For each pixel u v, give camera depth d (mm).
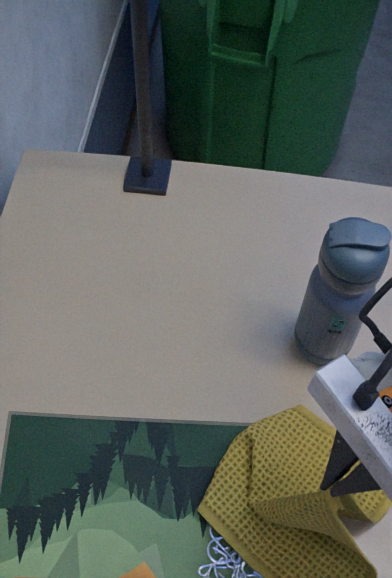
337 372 416
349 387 412
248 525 741
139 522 757
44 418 813
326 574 718
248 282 897
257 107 1645
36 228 940
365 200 958
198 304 882
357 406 406
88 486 775
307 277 900
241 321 871
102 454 792
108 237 931
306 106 1652
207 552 724
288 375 837
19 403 824
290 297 886
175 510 762
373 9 1486
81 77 1463
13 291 895
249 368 842
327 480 558
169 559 738
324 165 1958
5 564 735
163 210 951
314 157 1869
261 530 742
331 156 1962
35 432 805
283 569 721
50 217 948
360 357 505
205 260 912
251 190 966
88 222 943
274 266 908
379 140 2081
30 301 887
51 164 993
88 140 1600
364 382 394
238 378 836
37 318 876
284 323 869
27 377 839
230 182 973
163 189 952
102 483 777
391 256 915
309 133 1755
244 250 919
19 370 844
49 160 996
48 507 765
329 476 554
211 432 803
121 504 766
